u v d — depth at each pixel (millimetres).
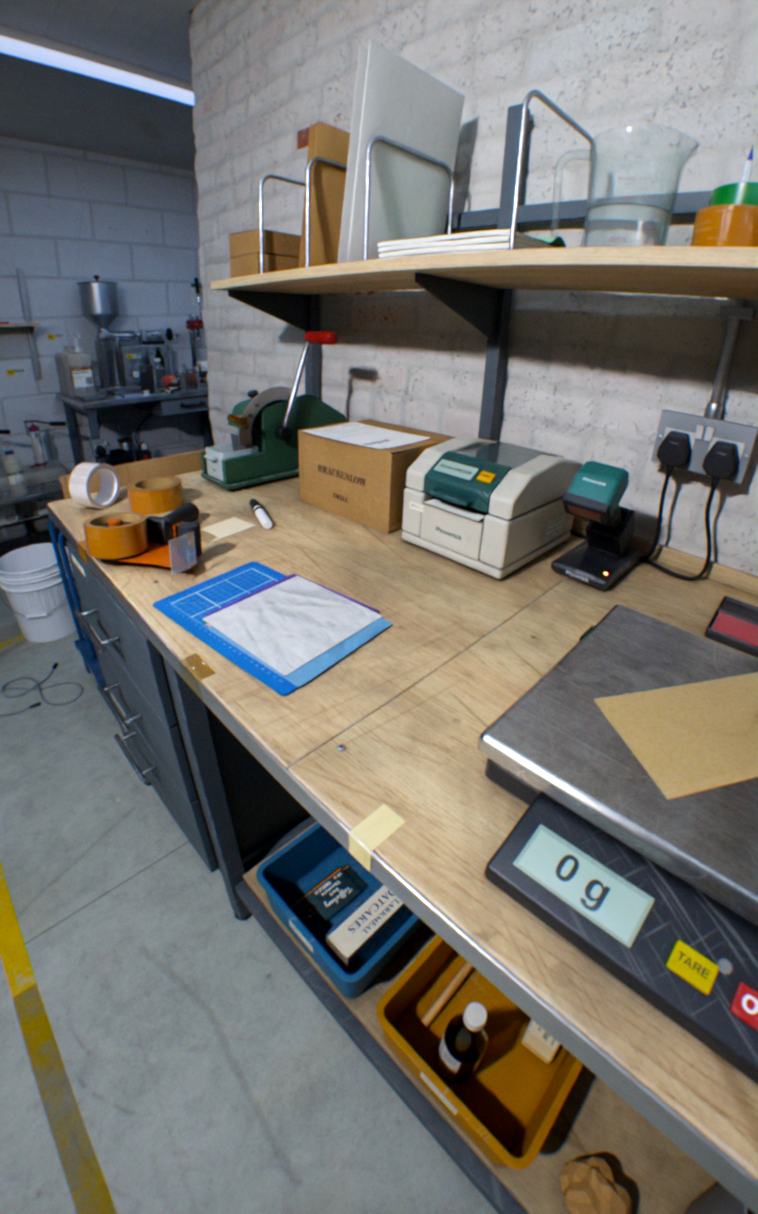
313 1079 771
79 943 944
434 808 377
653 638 500
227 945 981
